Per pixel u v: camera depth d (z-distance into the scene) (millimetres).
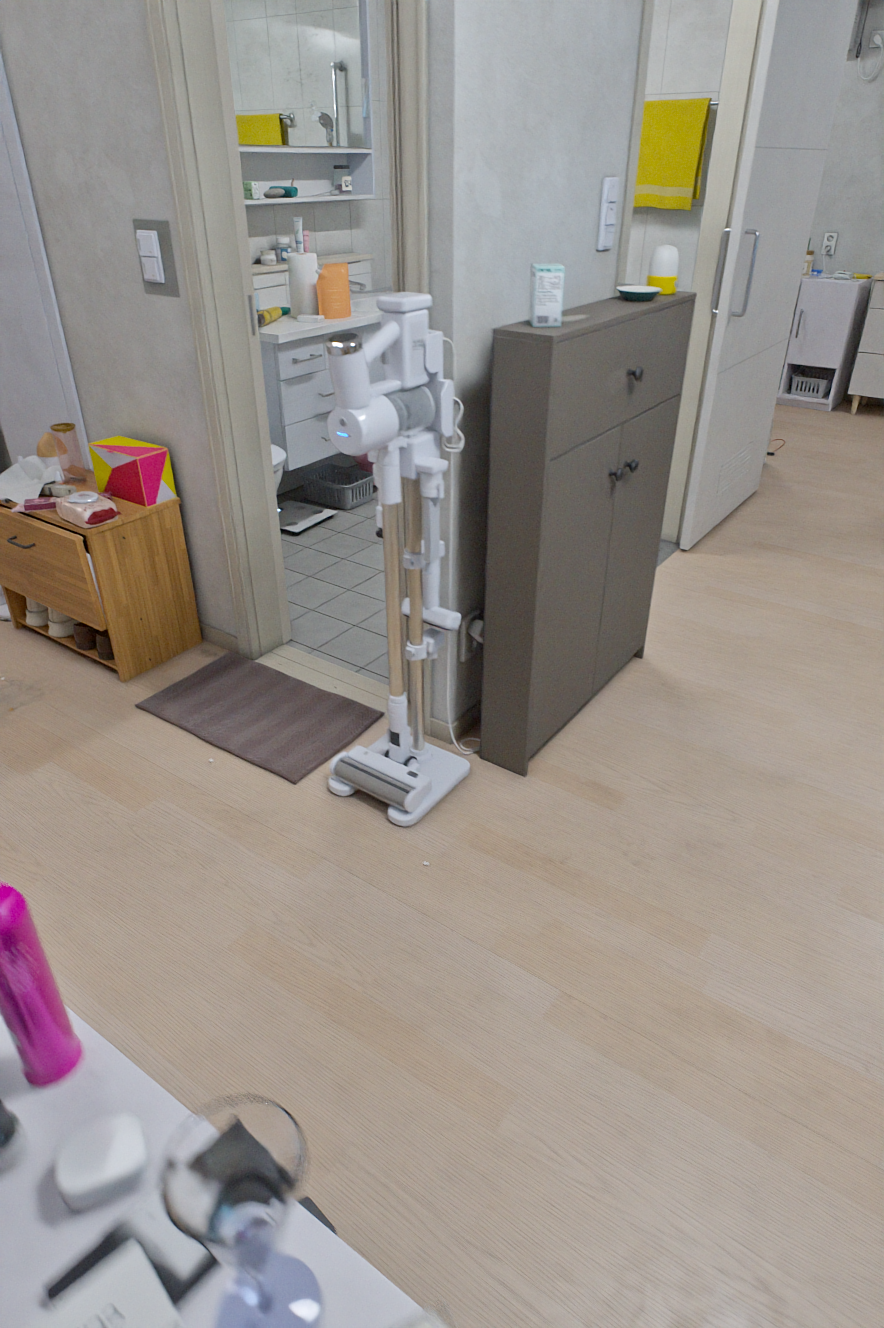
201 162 1973
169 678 2563
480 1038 1515
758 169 2740
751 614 2931
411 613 1955
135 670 2562
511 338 1647
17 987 591
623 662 2530
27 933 583
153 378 2357
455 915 1762
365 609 2958
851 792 2106
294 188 3454
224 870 1872
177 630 2651
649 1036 1519
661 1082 1444
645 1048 1499
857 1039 1515
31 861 1895
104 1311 391
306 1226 563
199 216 2018
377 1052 1491
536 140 1768
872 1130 1373
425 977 1628
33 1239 556
